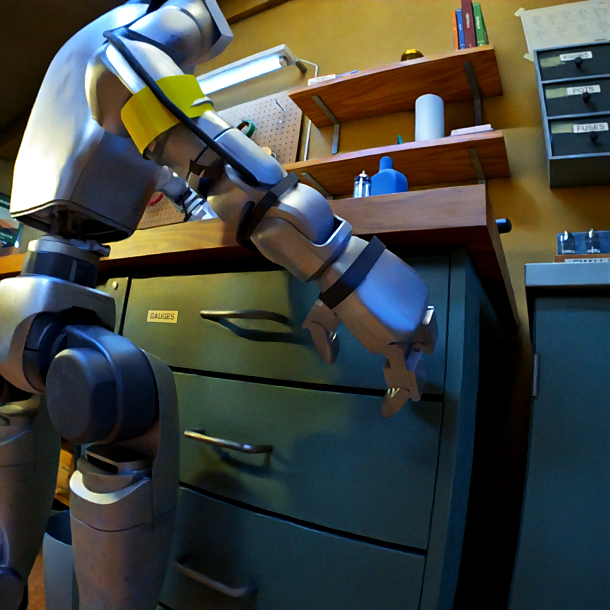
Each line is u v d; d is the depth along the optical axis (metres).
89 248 0.457
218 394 0.547
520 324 0.973
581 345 0.448
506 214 1.049
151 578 0.368
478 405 0.521
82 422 0.328
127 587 0.342
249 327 0.547
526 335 0.960
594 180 0.918
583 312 0.455
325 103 1.288
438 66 1.054
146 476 0.373
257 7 1.772
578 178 0.925
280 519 0.465
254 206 0.308
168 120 0.286
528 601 0.401
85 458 0.385
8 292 0.398
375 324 0.304
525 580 0.410
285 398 0.496
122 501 0.343
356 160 1.096
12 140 3.100
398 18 1.379
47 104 0.446
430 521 0.383
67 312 0.400
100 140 0.396
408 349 0.337
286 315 0.523
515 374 0.952
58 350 0.376
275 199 0.300
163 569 0.386
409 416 0.420
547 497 0.426
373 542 0.412
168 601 0.510
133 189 0.452
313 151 1.418
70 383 0.338
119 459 0.368
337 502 0.434
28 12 2.028
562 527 0.408
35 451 0.477
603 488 0.397
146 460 0.379
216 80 1.615
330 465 0.449
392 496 0.407
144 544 0.361
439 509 0.382
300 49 1.586
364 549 0.406
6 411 0.486
